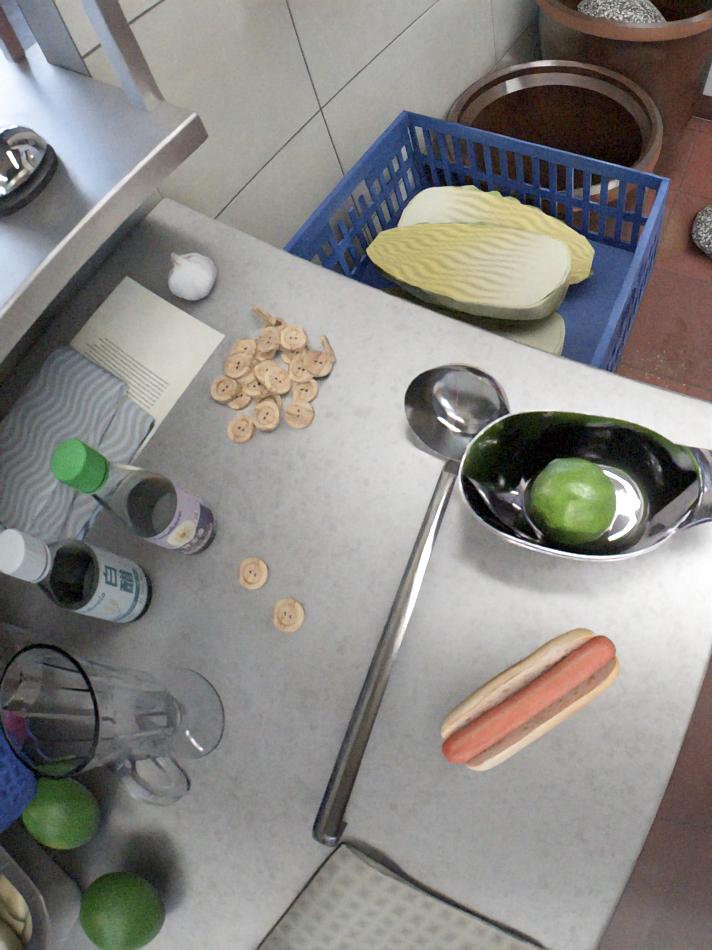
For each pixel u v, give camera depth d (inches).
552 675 11.00
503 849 8.36
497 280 30.18
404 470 16.00
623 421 14.44
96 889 4.53
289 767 9.36
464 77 52.70
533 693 10.66
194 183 26.13
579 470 13.68
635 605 13.31
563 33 53.57
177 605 12.11
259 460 15.80
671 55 52.31
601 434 15.00
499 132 53.92
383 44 39.24
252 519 14.41
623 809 9.23
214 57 25.44
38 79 19.02
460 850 8.26
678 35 50.28
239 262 21.37
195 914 5.48
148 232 22.27
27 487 13.33
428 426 16.59
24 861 4.47
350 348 18.94
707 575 13.85
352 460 16.10
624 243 38.64
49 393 15.94
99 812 6.59
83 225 13.59
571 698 10.76
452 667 11.97
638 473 15.28
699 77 56.96
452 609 13.13
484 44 54.79
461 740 9.67
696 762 28.01
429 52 45.56
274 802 8.53
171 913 5.30
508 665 12.09
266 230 32.32
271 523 14.41
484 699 10.62
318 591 13.14
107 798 7.24
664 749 10.41
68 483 9.32
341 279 21.01
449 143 43.98
